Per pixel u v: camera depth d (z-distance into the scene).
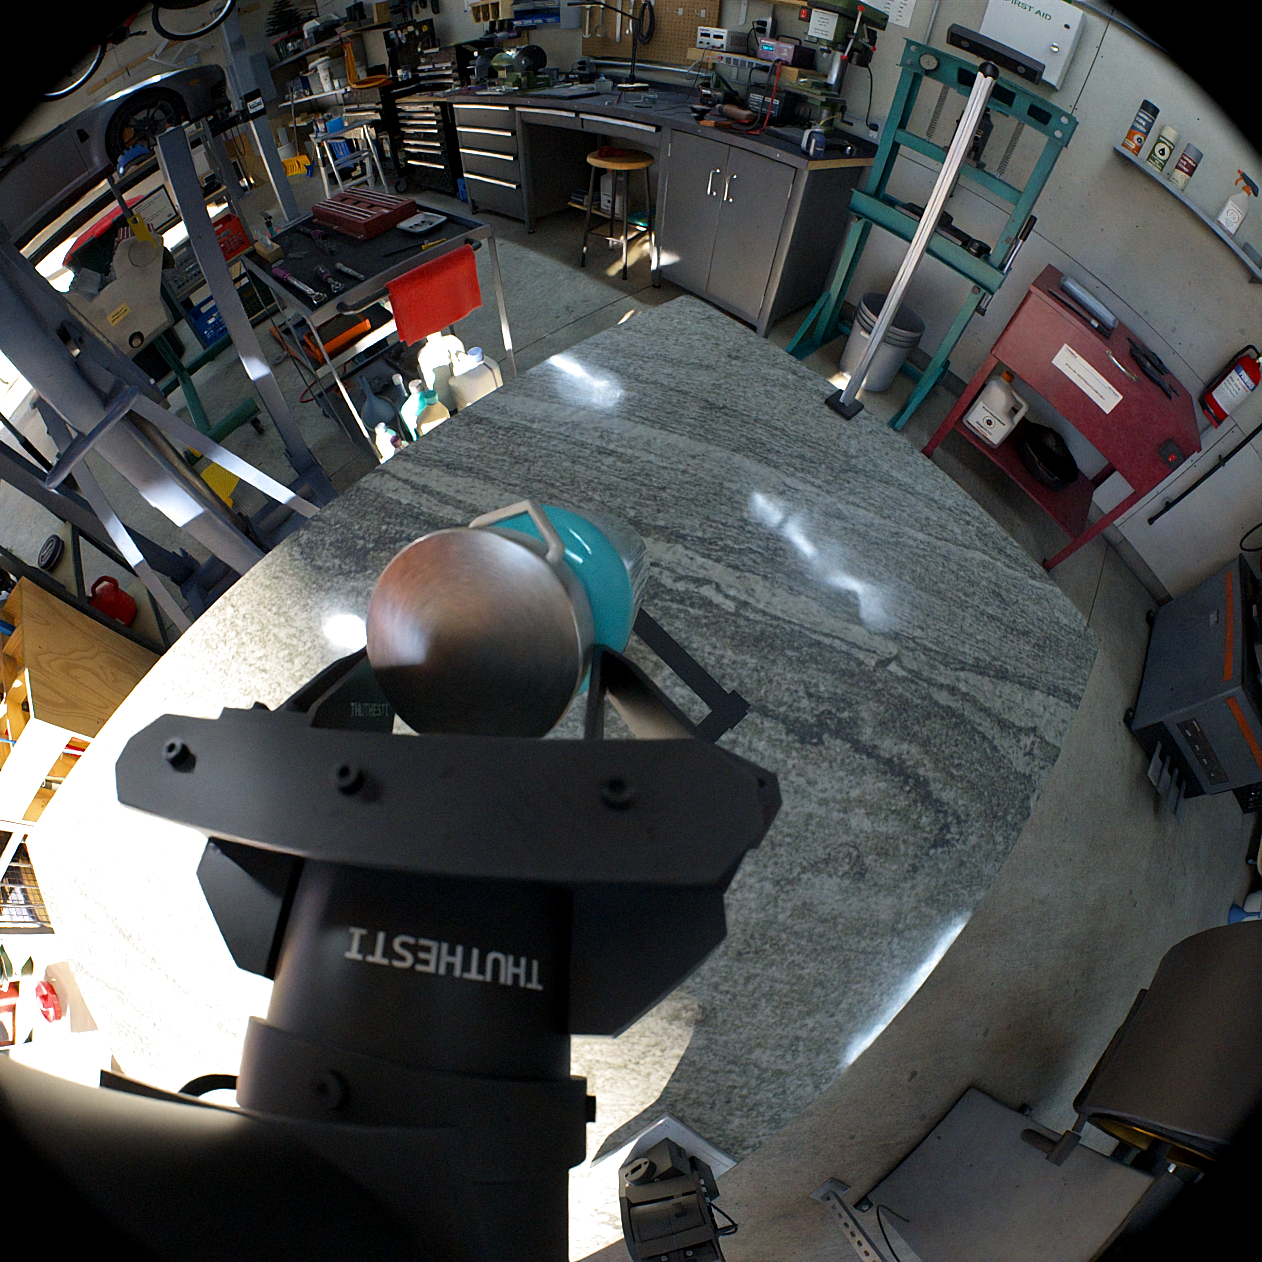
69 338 0.461
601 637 0.155
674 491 0.749
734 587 0.692
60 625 0.731
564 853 0.056
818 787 0.594
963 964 1.100
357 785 0.060
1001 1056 0.954
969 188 1.175
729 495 0.751
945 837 0.567
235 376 1.929
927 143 0.946
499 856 0.055
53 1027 0.679
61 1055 0.628
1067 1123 0.768
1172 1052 0.279
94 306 0.805
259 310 2.037
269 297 2.062
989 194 1.132
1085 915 1.120
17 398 2.251
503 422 0.795
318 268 0.854
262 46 1.927
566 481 0.750
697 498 0.746
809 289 1.956
